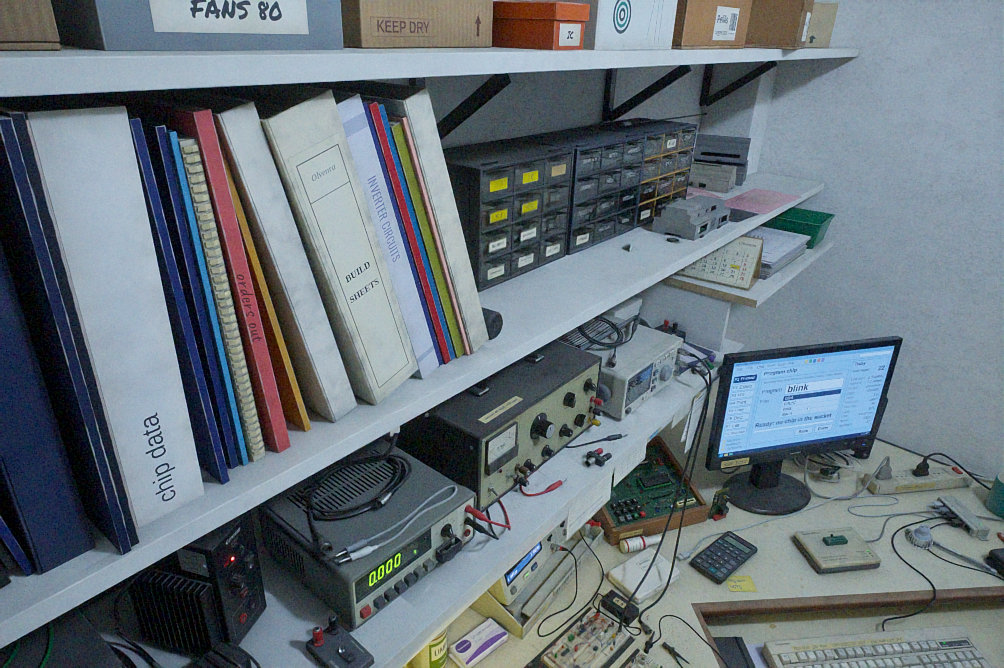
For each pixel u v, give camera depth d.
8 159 0.363
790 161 1.887
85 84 0.378
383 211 0.622
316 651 0.751
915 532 1.536
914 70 1.635
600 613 1.317
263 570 0.876
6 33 0.394
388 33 0.629
